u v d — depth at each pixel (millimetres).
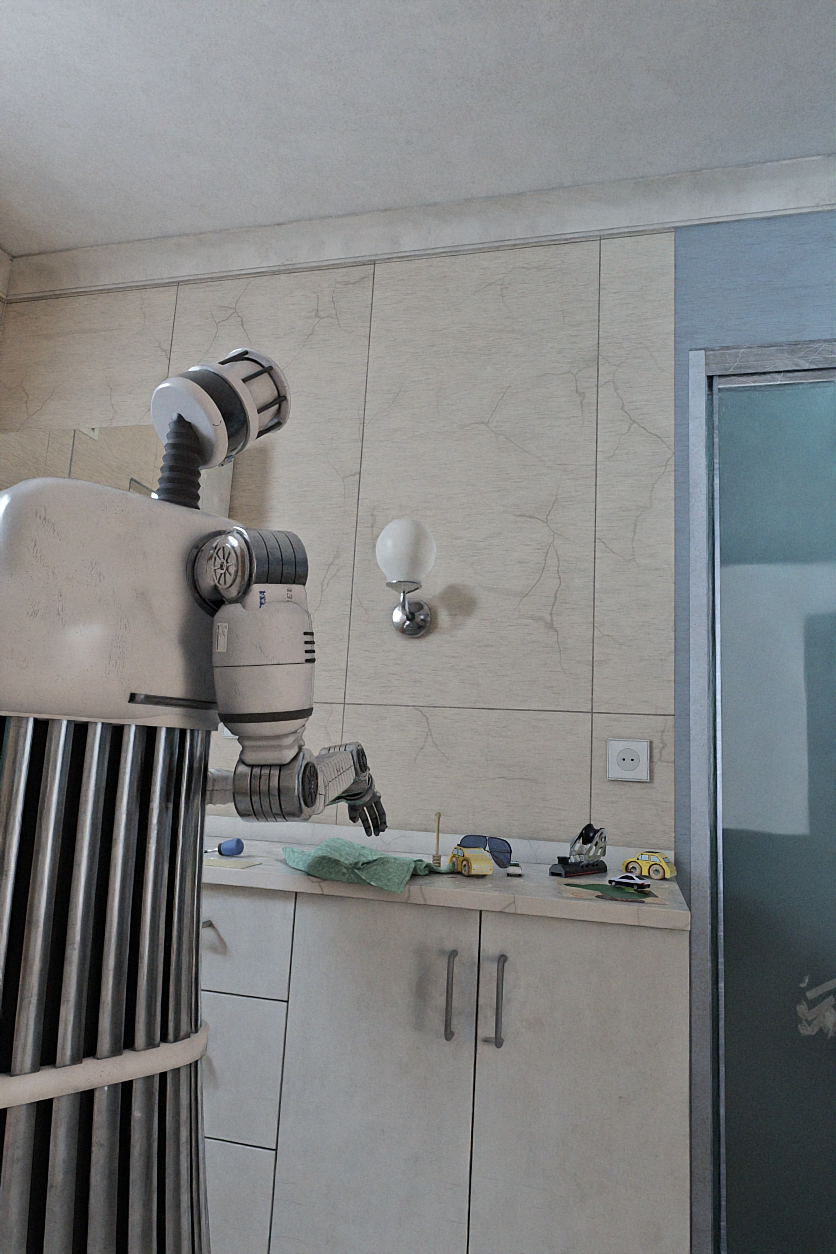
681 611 1843
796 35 1569
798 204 1932
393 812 1924
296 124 1857
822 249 1911
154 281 2371
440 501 2036
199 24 1615
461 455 2044
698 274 1975
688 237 1998
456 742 1917
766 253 1942
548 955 1331
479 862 1525
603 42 1606
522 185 2012
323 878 1417
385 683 1986
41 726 936
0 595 885
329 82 1736
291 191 2078
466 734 1914
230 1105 1416
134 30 1636
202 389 1156
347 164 1973
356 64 1688
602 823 1803
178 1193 978
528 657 1911
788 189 1934
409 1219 1312
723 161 1899
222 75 1733
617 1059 1278
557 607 1915
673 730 1801
